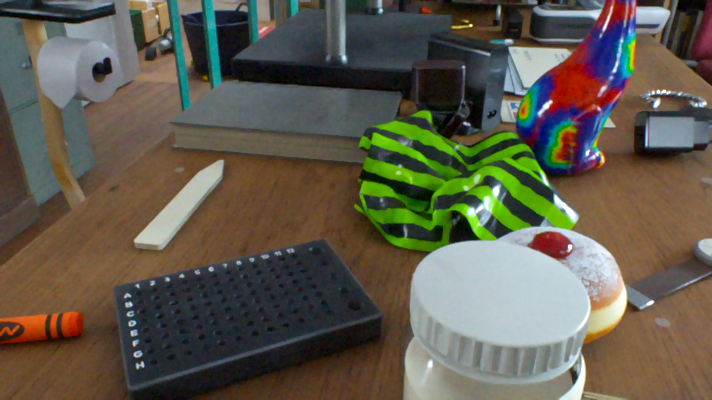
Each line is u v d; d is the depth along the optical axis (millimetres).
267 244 437
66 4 1162
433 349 236
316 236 448
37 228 1978
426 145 516
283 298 349
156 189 513
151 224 450
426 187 467
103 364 327
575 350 227
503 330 219
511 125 663
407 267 413
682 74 852
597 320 317
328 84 743
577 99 500
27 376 318
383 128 515
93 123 2841
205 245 435
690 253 434
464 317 225
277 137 570
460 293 239
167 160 567
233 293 353
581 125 508
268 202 495
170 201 494
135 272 404
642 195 515
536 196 421
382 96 656
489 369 219
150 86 3366
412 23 955
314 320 332
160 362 302
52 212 2074
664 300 384
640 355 339
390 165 478
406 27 927
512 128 654
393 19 981
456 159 517
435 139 514
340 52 727
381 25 938
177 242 438
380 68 723
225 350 310
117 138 2679
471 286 243
